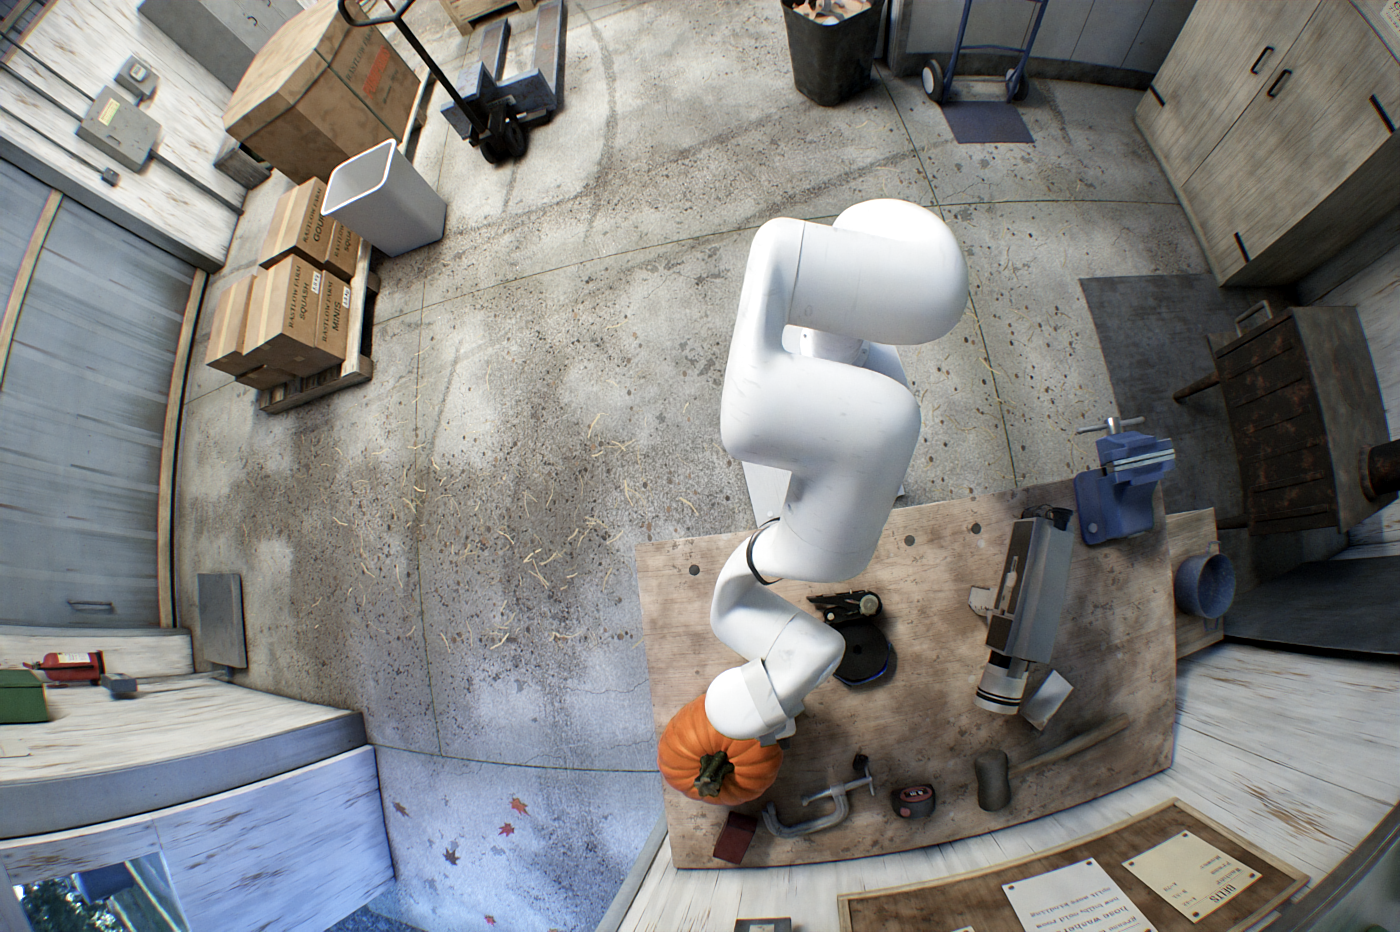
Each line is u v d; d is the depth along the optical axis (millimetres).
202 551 2293
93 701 1148
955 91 1893
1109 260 1623
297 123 1785
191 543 2332
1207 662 963
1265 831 289
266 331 1731
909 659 773
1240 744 531
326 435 2184
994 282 1712
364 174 1966
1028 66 1762
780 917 547
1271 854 236
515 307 2078
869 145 1916
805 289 366
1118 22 1332
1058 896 432
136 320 2153
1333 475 669
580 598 1798
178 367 2513
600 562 1808
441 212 2238
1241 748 518
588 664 1747
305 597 2052
